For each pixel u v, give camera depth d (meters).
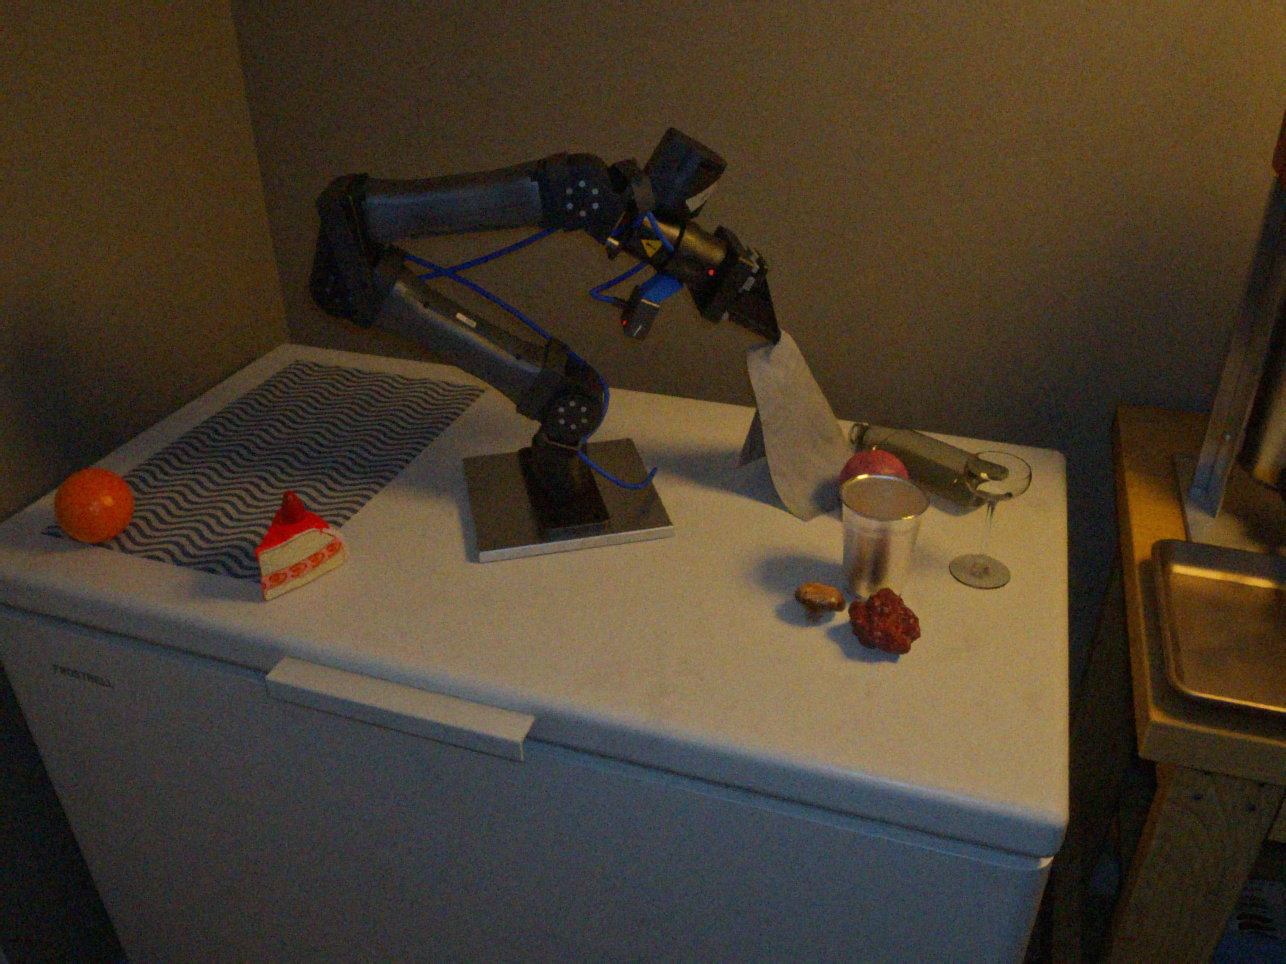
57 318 1.296
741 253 1.045
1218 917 0.959
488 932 1.128
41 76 1.216
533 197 1.002
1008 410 1.413
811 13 1.253
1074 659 1.564
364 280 1.022
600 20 1.338
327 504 1.202
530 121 1.434
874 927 0.929
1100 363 1.342
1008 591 1.049
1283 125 0.981
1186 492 1.140
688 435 1.341
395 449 1.314
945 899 0.884
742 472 1.259
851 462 1.151
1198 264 1.247
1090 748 1.556
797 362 1.145
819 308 1.430
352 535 1.147
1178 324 1.288
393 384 1.478
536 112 1.425
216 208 1.536
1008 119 1.239
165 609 1.039
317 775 1.089
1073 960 1.363
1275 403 1.020
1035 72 1.205
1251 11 1.106
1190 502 1.122
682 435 1.341
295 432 1.356
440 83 1.449
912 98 1.263
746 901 0.967
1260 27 1.111
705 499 1.206
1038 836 0.811
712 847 0.946
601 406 1.117
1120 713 1.510
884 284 1.385
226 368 1.614
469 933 1.141
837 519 1.167
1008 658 0.960
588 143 1.423
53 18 1.217
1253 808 0.888
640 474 1.228
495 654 0.973
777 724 0.890
